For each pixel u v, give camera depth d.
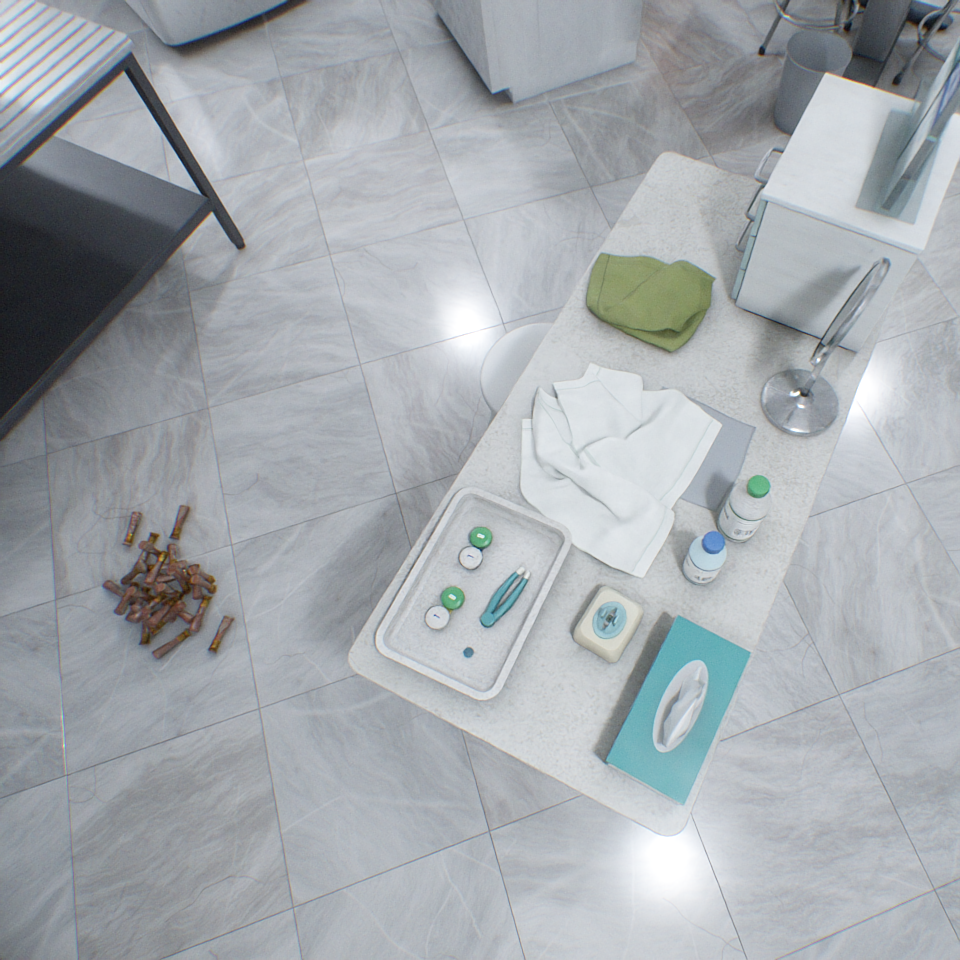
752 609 1.108
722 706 0.981
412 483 2.022
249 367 2.175
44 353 1.922
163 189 2.165
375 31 2.814
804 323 1.296
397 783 1.702
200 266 2.332
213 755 1.725
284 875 1.623
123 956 1.558
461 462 2.049
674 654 1.010
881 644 1.845
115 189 2.163
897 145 1.138
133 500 1.995
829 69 2.499
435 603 1.104
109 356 2.188
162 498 1.998
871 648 1.841
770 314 1.316
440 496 2.006
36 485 2.011
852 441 2.086
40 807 1.676
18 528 1.958
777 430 1.237
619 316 1.295
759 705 1.781
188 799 1.686
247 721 1.758
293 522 1.971
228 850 1.643
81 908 1.594
